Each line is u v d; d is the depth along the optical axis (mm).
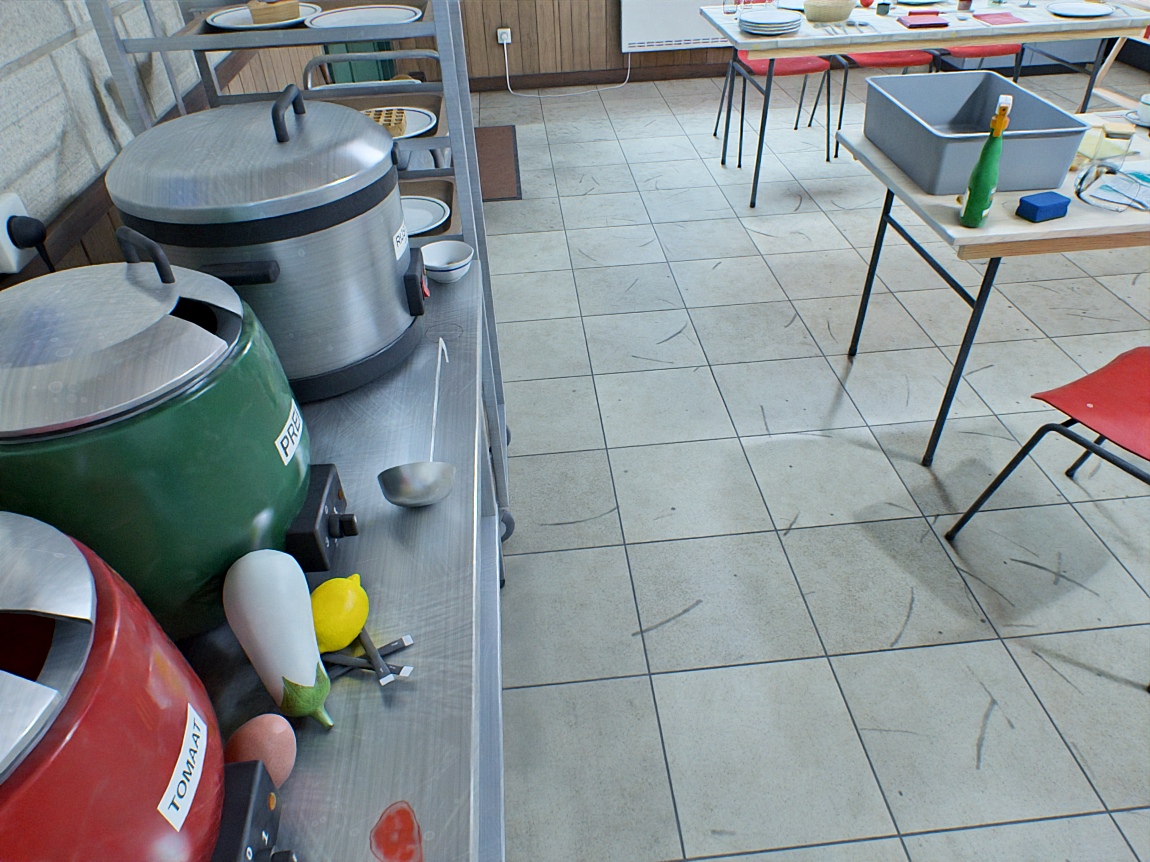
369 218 1079
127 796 469
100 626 492
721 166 4241
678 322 2981
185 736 533
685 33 5324
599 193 4004
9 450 636
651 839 1495
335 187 1011
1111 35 3427
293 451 814
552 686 1763
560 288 3225
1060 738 1624
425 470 919
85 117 1335
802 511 2168
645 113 5017
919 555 2028
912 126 2003
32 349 664
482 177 4223
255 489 761
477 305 1377
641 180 4123
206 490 717
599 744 1650
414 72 5301
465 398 1159
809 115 4870
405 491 918
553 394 2642
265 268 991
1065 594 1914
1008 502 2167
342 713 758
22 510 656
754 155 4355
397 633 830
